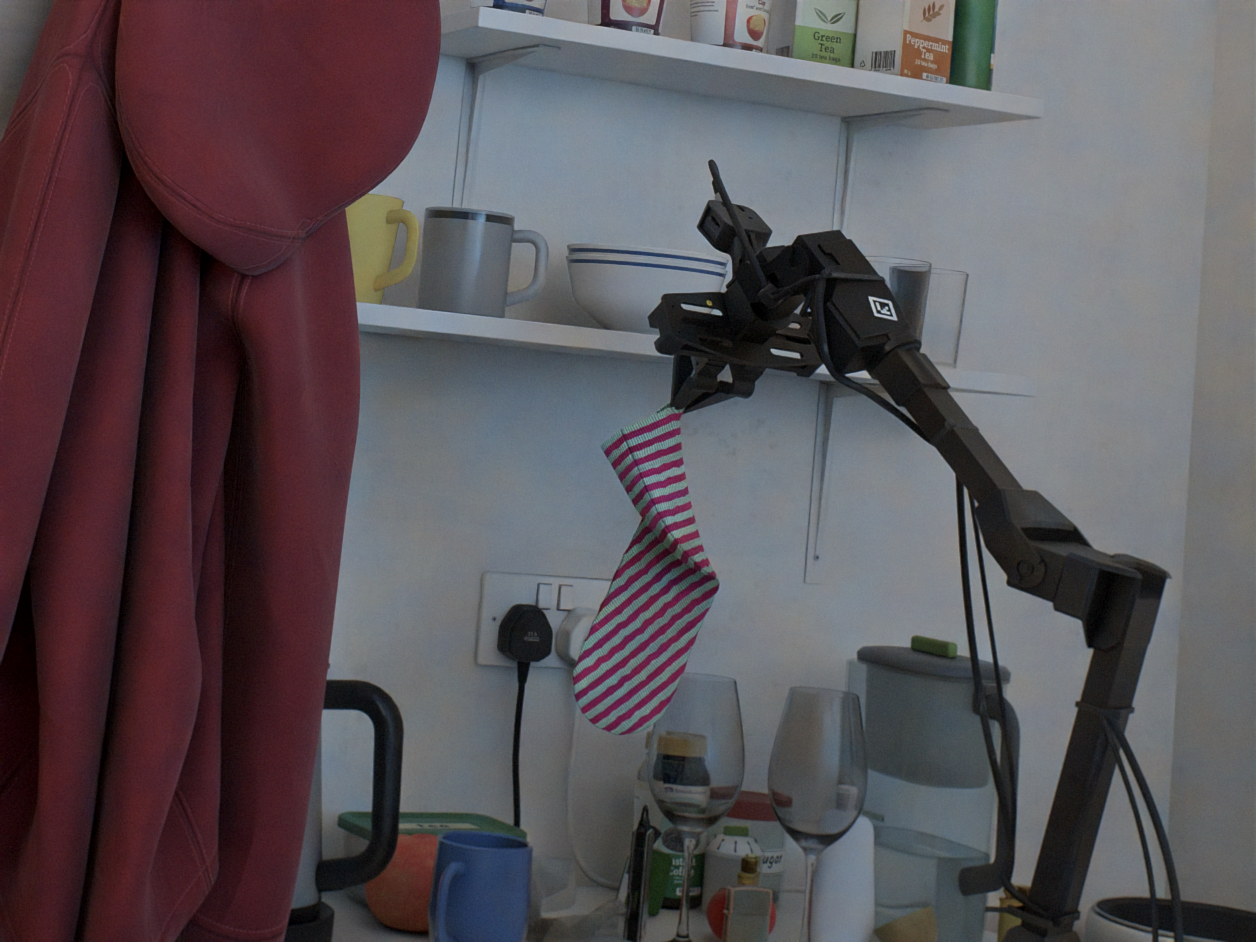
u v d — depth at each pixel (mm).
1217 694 2663
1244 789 2610
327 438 1604
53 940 1504
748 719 2496
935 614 2597
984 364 2644
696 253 2278
